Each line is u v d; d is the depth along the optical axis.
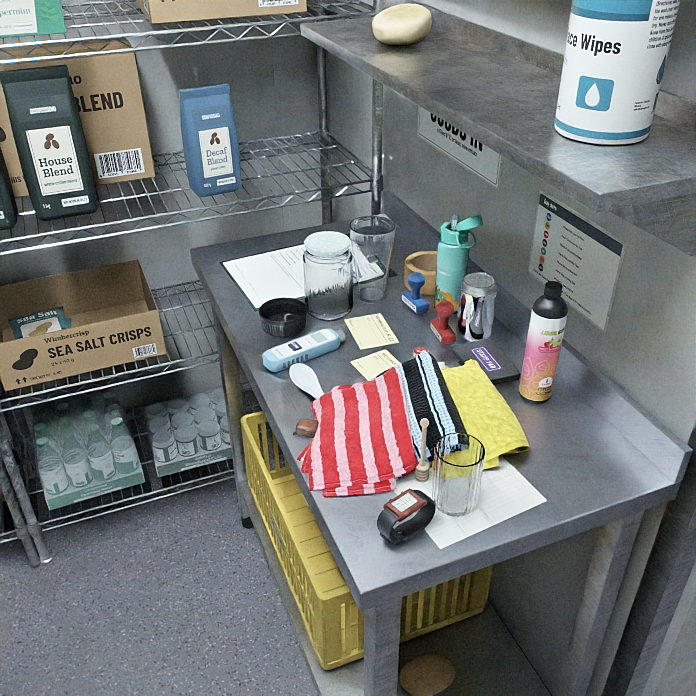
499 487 1.034
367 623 1.014
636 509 1.037
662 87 0.943
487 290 1.278
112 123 1.700
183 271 2.191
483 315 1.300
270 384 1.240
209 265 1.593
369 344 1.333
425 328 1.377
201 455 2.110
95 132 1.697
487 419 1.085
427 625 1.610
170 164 1.977
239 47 1.911
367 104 1.836
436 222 1.625
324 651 1.508
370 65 1.193
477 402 1.113
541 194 1.233
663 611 1.204
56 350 1.748
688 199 0.872
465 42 1.308
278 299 1.399
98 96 1.658
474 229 1.475
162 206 2.060
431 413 1.064
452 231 1.320
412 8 1.284
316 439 1.095
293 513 1.919
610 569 1.146
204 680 1.755
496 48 1.252
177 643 1.837
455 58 1.212
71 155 1.541
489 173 1.370
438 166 1.558
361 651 1.560
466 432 1.053
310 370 1.235
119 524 2.162
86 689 1.740
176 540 2.110
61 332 1.728
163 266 2.158
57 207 1.588
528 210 1.284
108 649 1.826
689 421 1.031
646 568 1.194
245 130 2.034
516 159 0.867
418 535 0.966
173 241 2.128
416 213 1.661
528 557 1.571
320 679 1.542
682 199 0.868
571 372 1.213
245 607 1.922
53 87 1.483
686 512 1.076
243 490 1.996
